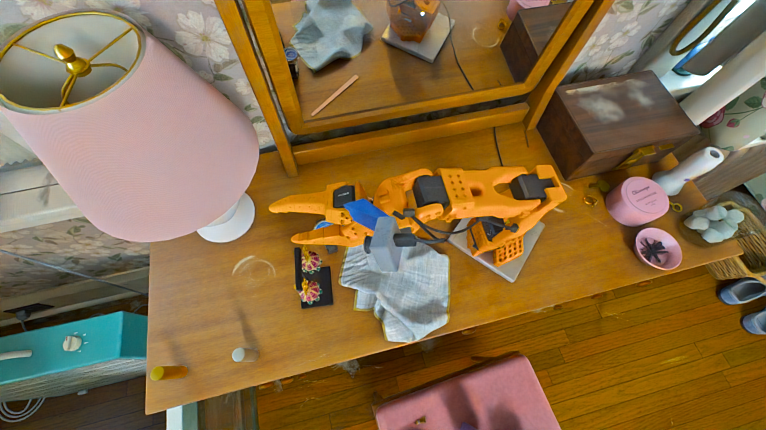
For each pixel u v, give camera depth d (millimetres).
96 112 290
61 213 676
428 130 695
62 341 753
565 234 644
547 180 396
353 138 671
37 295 1125
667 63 800
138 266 1143
